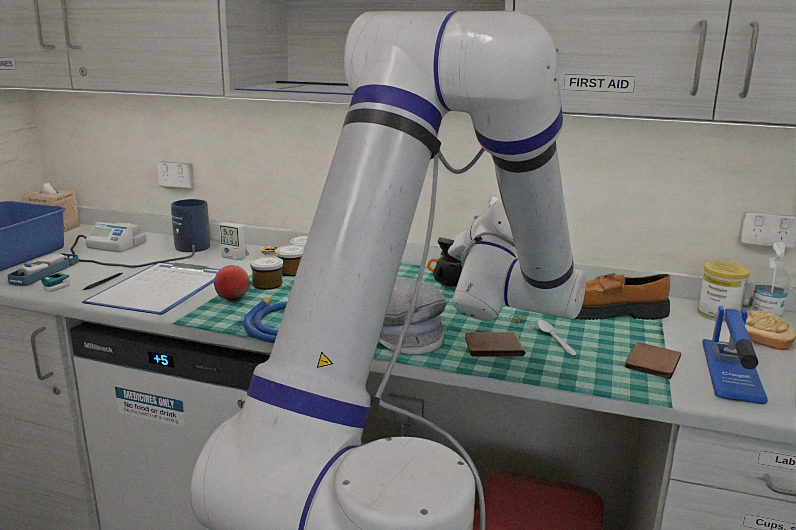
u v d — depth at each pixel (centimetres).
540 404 193.5
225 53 156.5
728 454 120.2
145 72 164.9
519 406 195.8
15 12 171.9
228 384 153.5
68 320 167.1
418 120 88.1
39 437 179.8
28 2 169.7
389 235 85.6
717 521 124.7
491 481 173.5
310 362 80.8
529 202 104.3
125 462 172.8
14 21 172.9
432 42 86.7
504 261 134.8
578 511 161.6
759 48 121.9
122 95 207.2
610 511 196.7
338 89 158.6
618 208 169.9
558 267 119.1
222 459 80.1
